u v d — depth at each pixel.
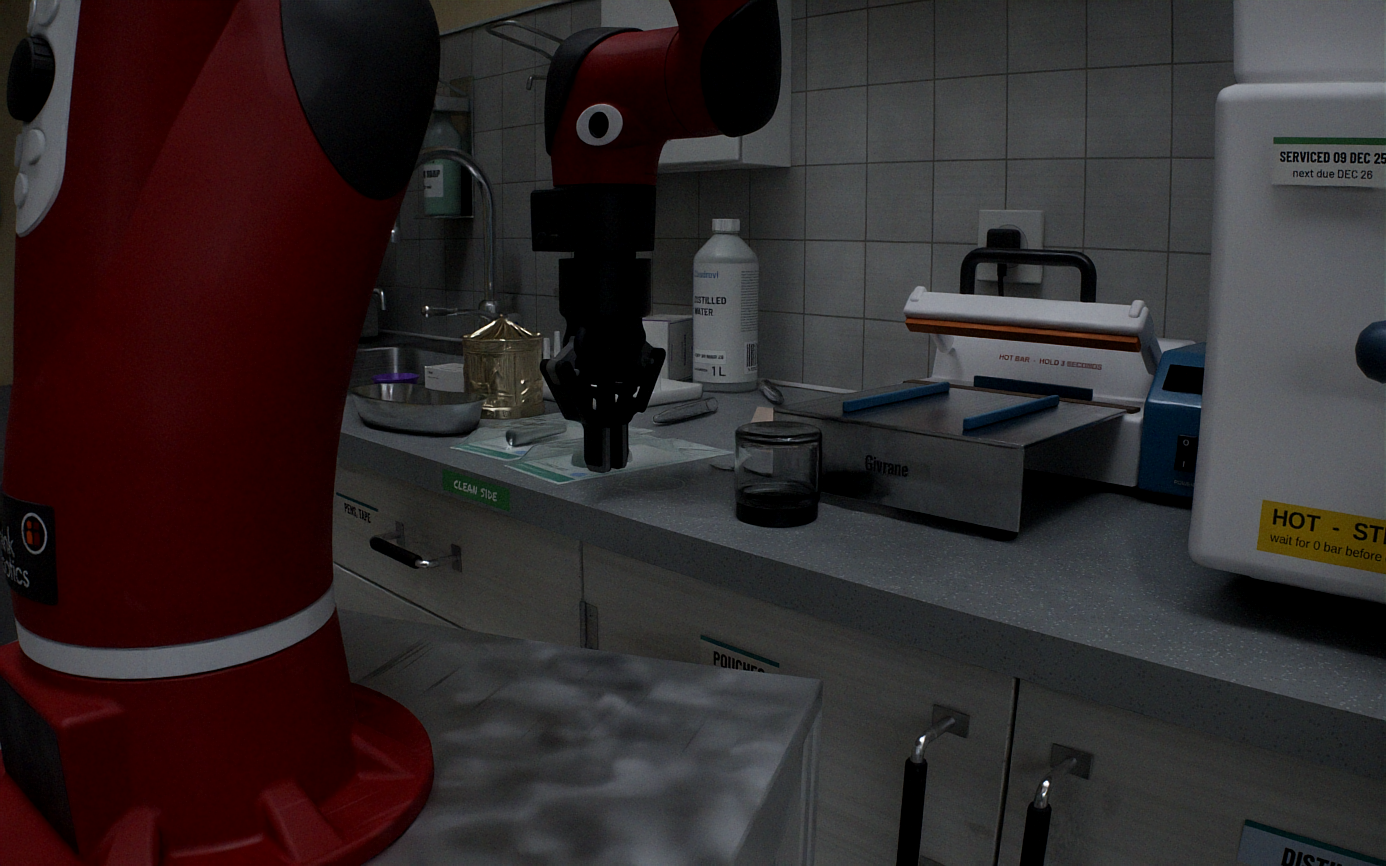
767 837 0.452
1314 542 0.492
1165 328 1.055
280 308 0.353
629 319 0.848
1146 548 0.685
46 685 0.350
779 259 1.425
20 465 0.344
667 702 0.525
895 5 1.240
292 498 0.375
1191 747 0.512
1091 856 0.560
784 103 1.365
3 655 0.379
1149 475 0.798
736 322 1.358
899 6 1.236
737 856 0.390
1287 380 0.495
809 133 1.361
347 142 0.366
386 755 0.425
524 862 0.381
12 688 0.360
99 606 0.339
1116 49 1.050
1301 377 0.490
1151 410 0.791
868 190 1.307
